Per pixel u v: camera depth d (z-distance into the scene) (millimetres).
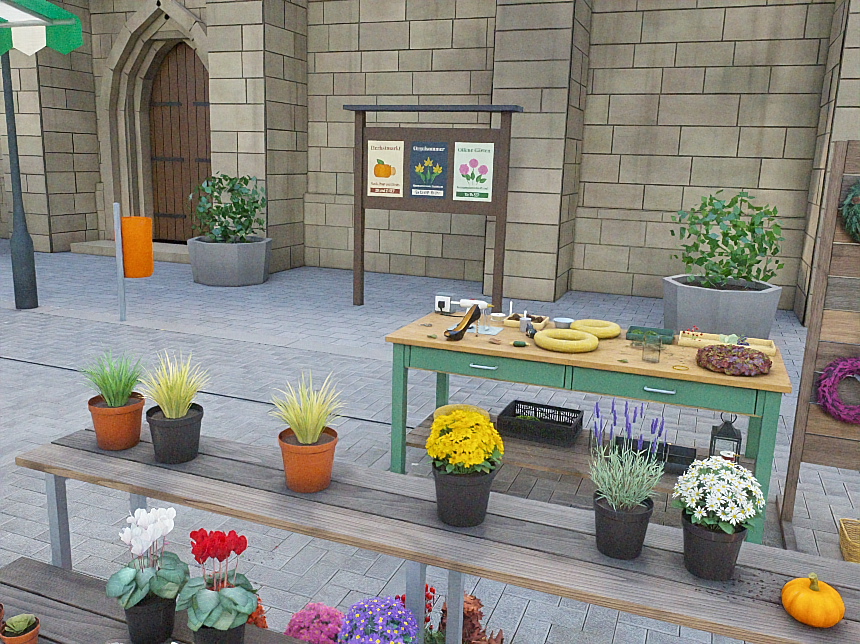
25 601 1551
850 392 3204
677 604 1186
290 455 1517
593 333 3600
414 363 3545
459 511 1403
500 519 1451
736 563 1316
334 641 2072
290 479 1540
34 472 3767
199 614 1313
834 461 3280
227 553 1326
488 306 3688
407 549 1330
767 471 3032
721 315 6700
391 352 6311
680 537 1401
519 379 3361
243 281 9234
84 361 5769
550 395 5271
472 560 1299
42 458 1671
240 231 9424
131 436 1739
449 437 1381
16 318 7149
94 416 1707
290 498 1513
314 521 1420
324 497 1522
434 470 1413
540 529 1416
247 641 1445
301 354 6159
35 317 7217
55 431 4321
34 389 5060
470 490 1387
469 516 1407
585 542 1372
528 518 1458
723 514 1205
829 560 1335
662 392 3095
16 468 3809
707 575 1255
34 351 6003
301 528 1409
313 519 1428
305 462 1514
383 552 1350
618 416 4874
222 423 4533
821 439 3283
